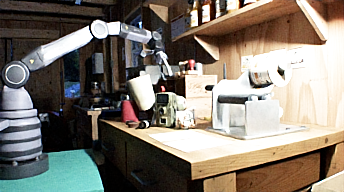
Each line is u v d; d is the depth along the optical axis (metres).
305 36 0.916
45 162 0.828
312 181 0.756
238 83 0.842
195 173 0.474
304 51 0.923
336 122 0.823
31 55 0.817
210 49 1.344
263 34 1.096
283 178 0.680
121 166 0.955
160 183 0.627
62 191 0.660
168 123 0.890
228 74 1.314
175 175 0.551
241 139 0.662
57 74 4.496
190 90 1.105
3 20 4.003
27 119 0.789
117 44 3.568
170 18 1.880
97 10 3.974
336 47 0.810
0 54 4.000
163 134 0.757
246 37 1.188
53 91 4.469
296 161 0.708
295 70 0.962
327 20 0.828
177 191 0.546
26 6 3.444
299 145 0.635
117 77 3.579
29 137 0.786
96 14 3.968
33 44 4.287
